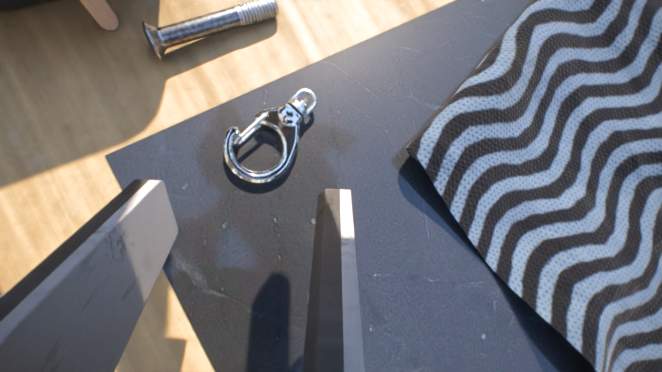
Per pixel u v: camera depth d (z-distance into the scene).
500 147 0.154
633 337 0.157
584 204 0.162
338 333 0.052
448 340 0.146
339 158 0.152
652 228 0.165
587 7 0.170
